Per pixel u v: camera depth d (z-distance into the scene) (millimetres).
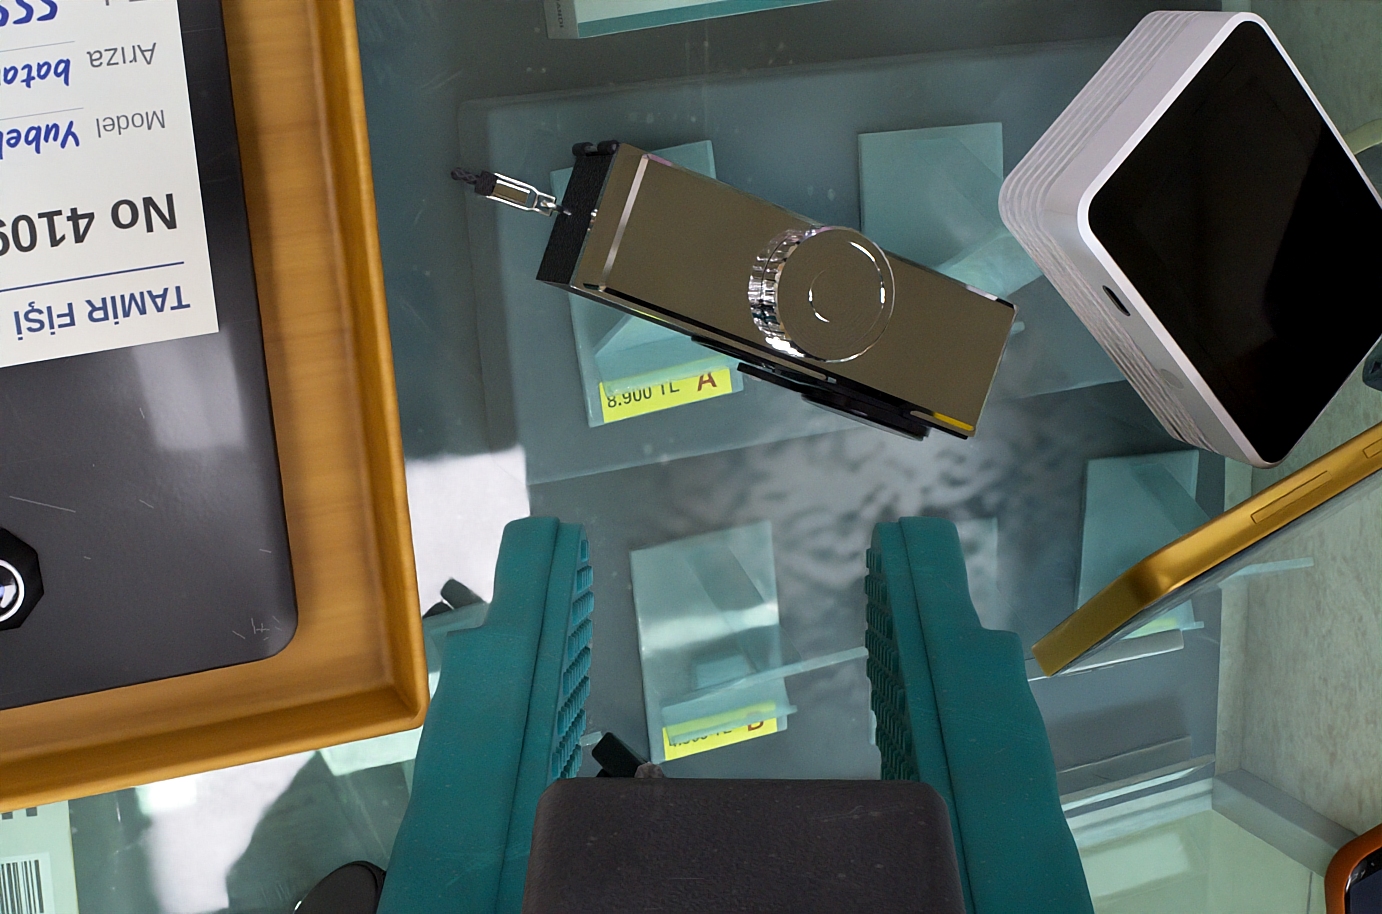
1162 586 349
